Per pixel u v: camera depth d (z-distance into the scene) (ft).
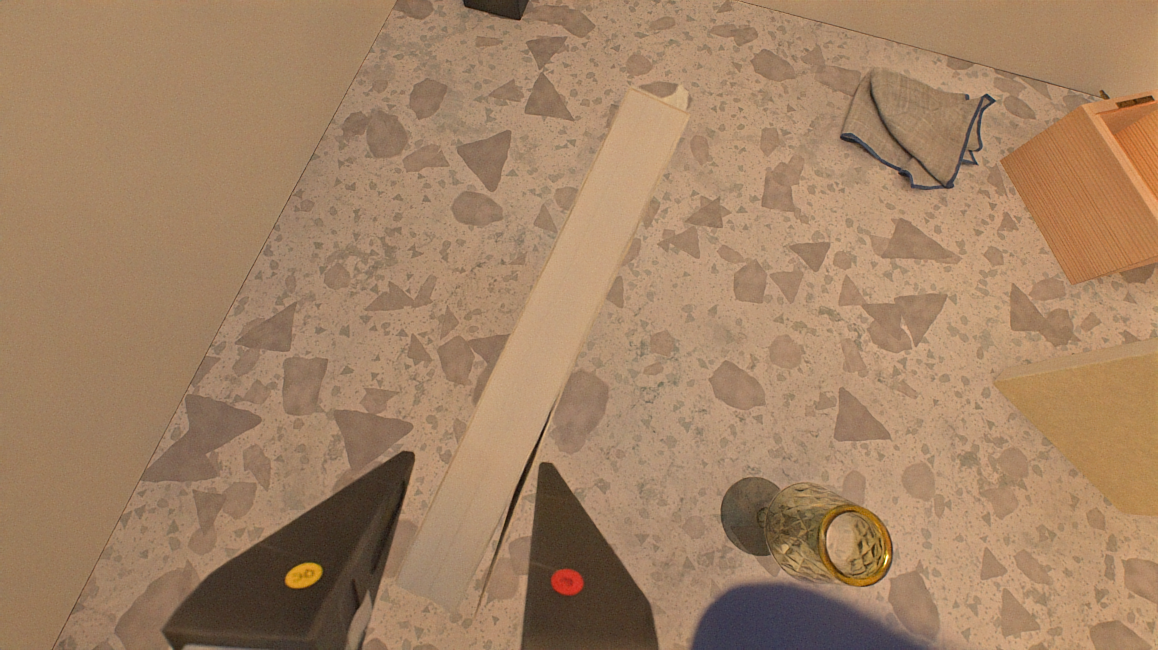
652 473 1.326
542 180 1.583
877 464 1.355
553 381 0.416
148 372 1.208
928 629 1.237
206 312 1.335
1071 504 1.341
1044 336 1.488
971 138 1.671
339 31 1.533
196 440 1.307
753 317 1.470
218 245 1.311
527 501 1.293
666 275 1.500
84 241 0.976
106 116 0.950
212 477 1.281
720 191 1.596
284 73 1.364
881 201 1.608
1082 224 1.472
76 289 0.986
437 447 1.326
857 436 1.376
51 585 1.106
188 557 1.223
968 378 1.439
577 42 1.758
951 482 1.348
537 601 0.313
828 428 1.380
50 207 0.900
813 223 1.574
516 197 1.561
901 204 1.608
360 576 0.344
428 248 1.498
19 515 0.996
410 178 1.567
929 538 1.302
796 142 1.664
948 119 1.665
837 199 1.604
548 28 1.772
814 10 1.796
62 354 0.994
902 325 1.481
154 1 0.974
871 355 1.449
